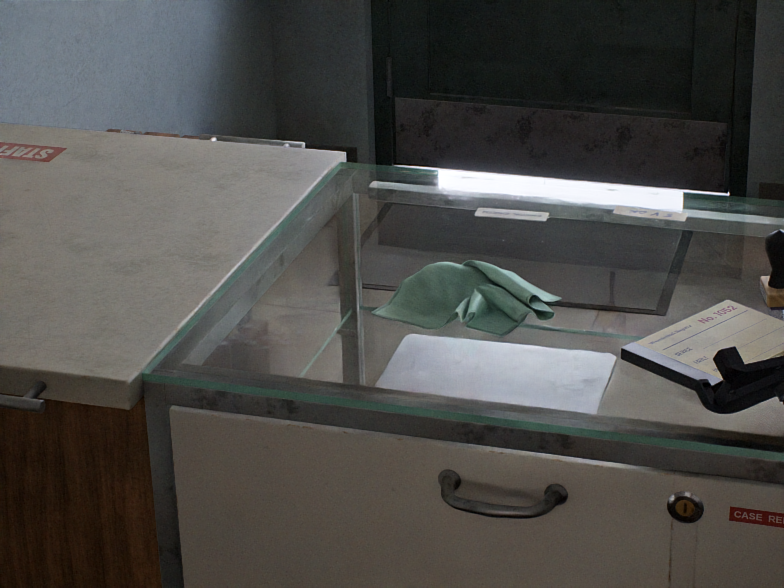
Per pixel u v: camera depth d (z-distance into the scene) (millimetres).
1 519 2177
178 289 1864
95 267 1919
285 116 4800
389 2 4634
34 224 2029
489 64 4637
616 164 4628
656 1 4443
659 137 4565
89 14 3735
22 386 1721
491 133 4695
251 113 4644
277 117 4808
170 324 1790
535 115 4639
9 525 2177
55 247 1969
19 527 2174
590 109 4591
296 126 4802
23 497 2153
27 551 2185
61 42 3632
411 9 4624
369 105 4736
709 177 4568
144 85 4022
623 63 4531
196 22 4255
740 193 4562
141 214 2048
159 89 4099
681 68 4492
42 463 2124
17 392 1726
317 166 2169
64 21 3635
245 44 4557
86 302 1841
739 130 4497
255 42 4620
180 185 2124
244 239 1976
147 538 2122
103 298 1849
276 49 4730
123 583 2161
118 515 2121
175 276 1893
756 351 1679
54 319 1807
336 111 4751
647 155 4593
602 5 4487
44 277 1899
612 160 4626
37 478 2135
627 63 4528
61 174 2166
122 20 3883
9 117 3465
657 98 4541
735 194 4567
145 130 4051
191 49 4244
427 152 4770
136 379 1700
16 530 2177
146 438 2064
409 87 4712
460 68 4664
